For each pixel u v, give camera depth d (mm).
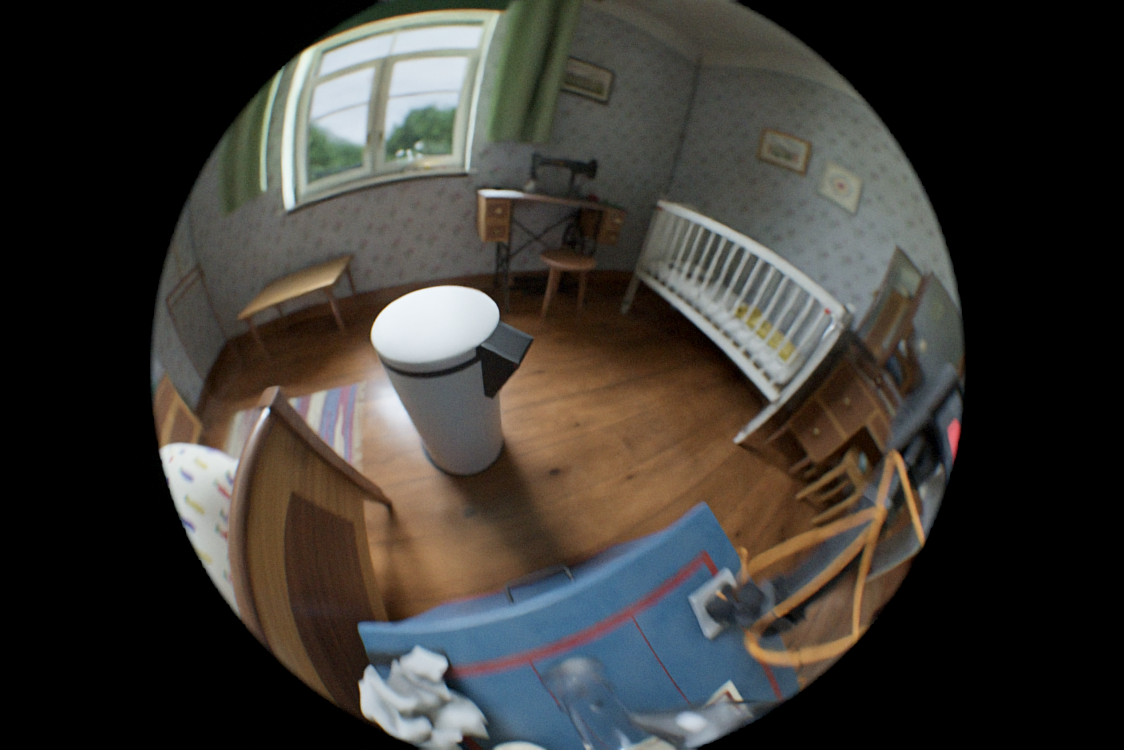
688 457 1003
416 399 475
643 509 810
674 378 1390
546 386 1192
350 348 1132
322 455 346
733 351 1019
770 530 712
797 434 874
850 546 62
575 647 162
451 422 553
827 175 498
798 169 671
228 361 709
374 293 1425
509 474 849
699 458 1004
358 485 470
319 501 285
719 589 202
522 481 838
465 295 568
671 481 908
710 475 939
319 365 991
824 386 720
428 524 649
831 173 462
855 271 599
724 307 1137
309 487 270
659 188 1716
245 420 566
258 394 709
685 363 1521
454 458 694
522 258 1797
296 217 742
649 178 1616
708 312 1163
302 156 530
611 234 1457
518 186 1369
